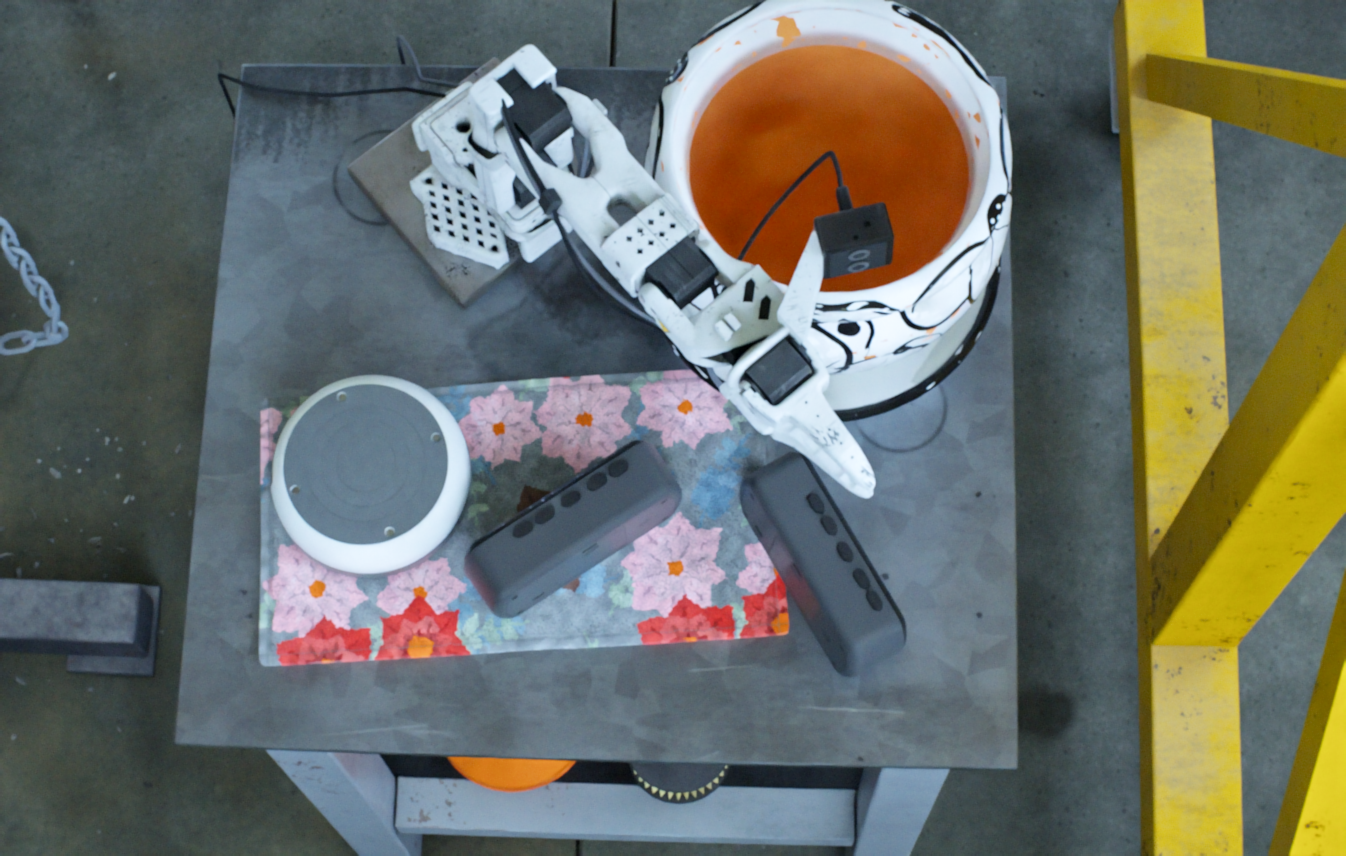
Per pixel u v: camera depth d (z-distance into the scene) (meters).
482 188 1.531
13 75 2.522
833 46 1.591
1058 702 2.272
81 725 2.284
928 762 1.551
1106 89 2.487
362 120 1.713
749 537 1.599
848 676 1.546
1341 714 1.494
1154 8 2.294
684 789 1.995
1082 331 2.397
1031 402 2.373
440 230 1.648
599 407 1.632
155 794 2.260
